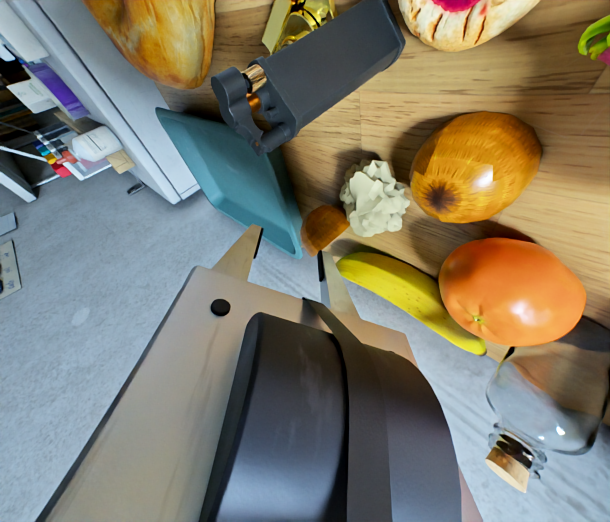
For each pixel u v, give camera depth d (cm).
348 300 15.9
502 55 11.6
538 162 12.8
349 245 29.8
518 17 10.1
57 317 43.1
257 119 26.5
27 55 37.5
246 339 7.1
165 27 20.3
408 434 5.5
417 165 14.3
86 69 38.5
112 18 25.6
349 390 5.4
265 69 10.3
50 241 58.9
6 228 66.1
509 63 11.6
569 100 11.2
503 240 14.8
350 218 20.3
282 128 11.3
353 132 19.1
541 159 12.8
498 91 12.3
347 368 5.7
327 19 15.5
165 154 49.0
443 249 20.4
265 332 5.8
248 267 14.4
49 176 84.0
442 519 5.1
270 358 5.3
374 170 17.3
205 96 31.0
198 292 8.5
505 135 12.0
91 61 38.5
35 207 71.5
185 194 54.6
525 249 14.0
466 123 12.9
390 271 23.5
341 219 23.4
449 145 12.9
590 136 11.4
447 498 5.3
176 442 5.5
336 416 5.1
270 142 11.1
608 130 11.1
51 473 28.6
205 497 5.0
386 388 5.9
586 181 12.4
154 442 5.4
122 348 36.3
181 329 7.3
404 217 21.0
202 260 44.1
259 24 19.1
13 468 30.0
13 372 38.0
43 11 35.1
